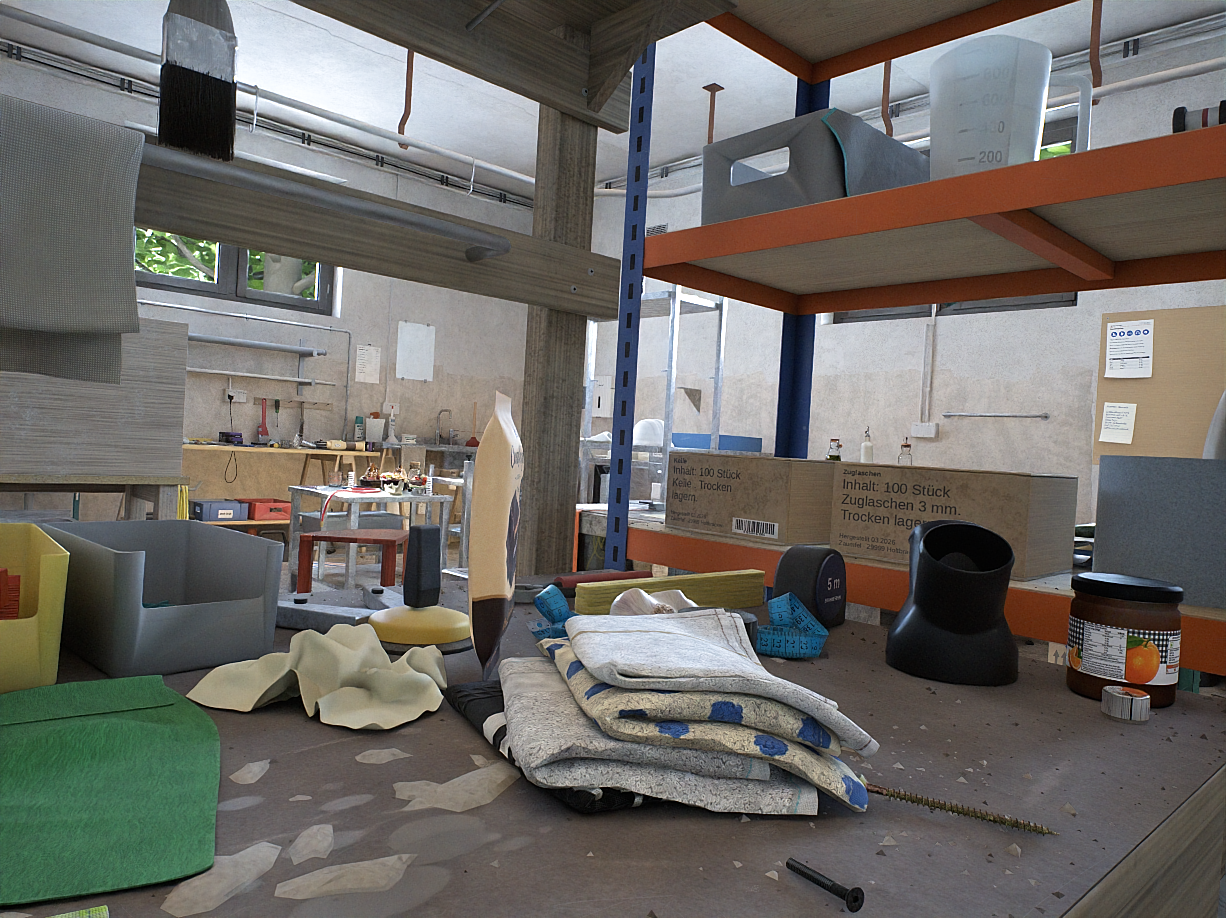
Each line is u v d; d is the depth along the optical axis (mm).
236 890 273
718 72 5124
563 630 598
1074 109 4675
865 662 633
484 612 503
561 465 977
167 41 614
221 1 639
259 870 285
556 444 970
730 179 1055
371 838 314
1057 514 831
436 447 6760
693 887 292
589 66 946
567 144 959
